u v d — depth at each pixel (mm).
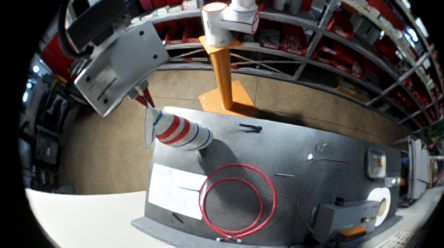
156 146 384
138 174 1215
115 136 1336
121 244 157
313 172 357
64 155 1236
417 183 224
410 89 592
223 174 362
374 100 1186
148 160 1258
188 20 1125
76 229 83
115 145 1303
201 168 366
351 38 720
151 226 277
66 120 1476
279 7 738
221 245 284
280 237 307
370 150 357
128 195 474
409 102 795
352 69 989
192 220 325
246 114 1367
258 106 1404
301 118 1365
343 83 1304
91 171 1194
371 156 356
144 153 1279
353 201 320
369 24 567
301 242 291
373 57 674
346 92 1348
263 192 347
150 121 214
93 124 1398
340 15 676
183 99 1441
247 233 310
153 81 1536
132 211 347
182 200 341
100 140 1323
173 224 319
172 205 336
